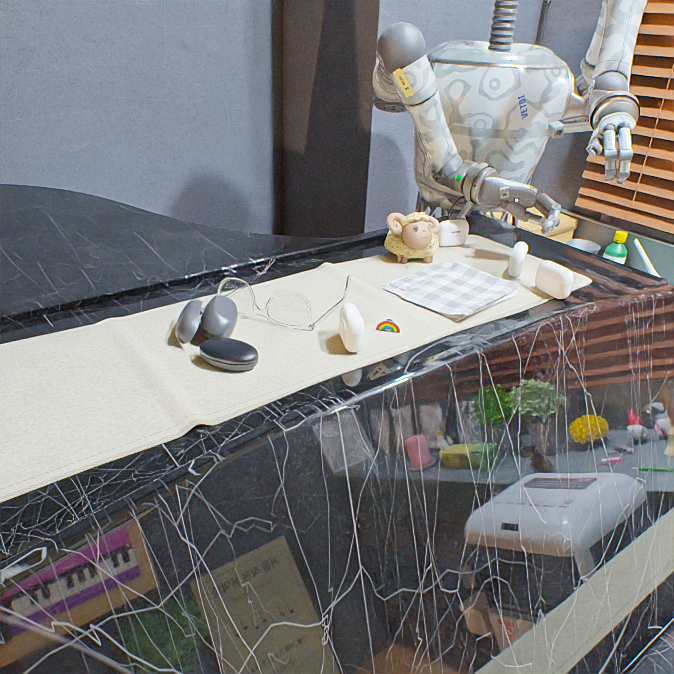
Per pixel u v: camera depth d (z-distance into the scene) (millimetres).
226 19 1575
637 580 409
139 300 774
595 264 962
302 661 241
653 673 404
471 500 292
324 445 234
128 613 195
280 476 223
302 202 1836
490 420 292
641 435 385
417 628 280
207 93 1629
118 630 194
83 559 184
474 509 294
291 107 1748
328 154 1661
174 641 206
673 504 427
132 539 192
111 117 1507
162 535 198
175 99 1584
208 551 209
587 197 1655
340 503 242
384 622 267
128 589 194
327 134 1640
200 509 205
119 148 1550
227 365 620
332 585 246
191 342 680
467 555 295
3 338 673
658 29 1396
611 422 361
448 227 977
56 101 1418
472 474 290
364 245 995
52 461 495
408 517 267
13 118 1379
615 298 353
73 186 1522
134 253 980
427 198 1215
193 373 623
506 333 297
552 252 1004
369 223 1619
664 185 1484
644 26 1421
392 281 856
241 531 216
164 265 941
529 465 317
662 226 1502
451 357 274
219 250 1009
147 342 676
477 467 291
